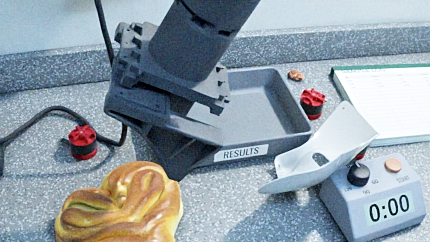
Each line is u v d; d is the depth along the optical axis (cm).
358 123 65.9
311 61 87.0
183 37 40.1
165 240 54.5
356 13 84.9
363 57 89.1
